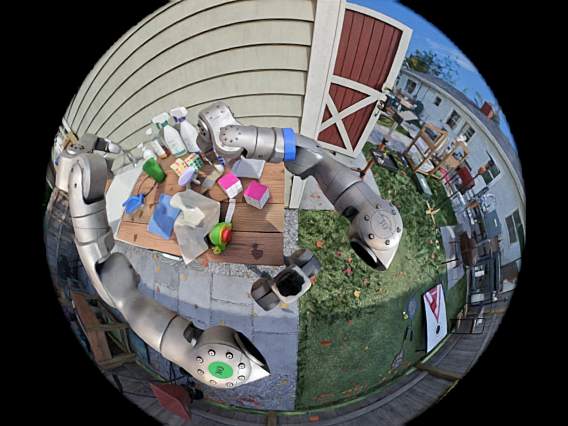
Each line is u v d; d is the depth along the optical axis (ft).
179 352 0.206
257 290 1.559
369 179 5.458
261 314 3.225
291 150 0.664
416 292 3.320
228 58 0.824
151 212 1.376
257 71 1.076
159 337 0.202
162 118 1.129
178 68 0.709
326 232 4.354
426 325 2.221
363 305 3.336
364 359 2.386
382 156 2.644
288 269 1.515
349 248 4.141
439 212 5.066
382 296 3.418
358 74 2.508
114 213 1.821
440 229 4.460
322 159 0.712
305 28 0.491
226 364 0.235
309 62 0.936
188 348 0.234
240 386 1.887
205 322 2.929
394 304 3.239
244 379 0.218
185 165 1.597
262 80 1.199
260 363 0.300
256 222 1.396
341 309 3.320
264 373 0.271
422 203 5.201
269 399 1.643
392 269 3.810
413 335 2.448
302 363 2.514
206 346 0.259
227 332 0.383
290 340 2.894
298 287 1.256
